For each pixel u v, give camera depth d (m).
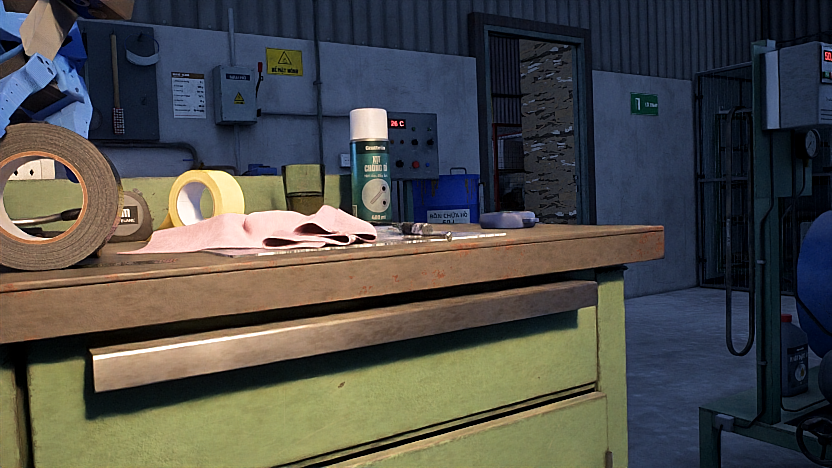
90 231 0.456
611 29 5.363
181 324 0.459
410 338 0.523
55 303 0.392
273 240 0.569
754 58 1.506
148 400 0.448
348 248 0.548
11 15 0.492
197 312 0.437
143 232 0.848
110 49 3.233
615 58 5.373
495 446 0.600
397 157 3.412
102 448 0.432
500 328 0.616
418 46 4.350
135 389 0.443
